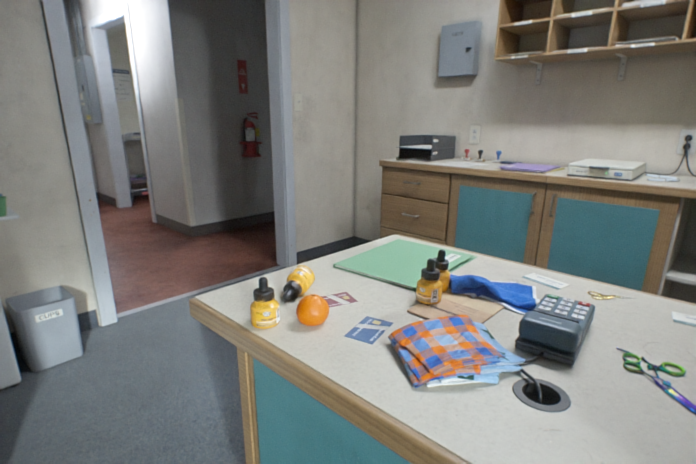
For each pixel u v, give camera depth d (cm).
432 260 79.6
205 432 149.2
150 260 328.0
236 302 81.5
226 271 306.0
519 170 211.4
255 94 412.1
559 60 221.0
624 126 212.6
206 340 210.8
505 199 214.9
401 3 285.5
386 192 268.3
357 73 324.2
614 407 52.6
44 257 199.6
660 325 73.9
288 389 82.6
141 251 349.8
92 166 552.4
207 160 389.5
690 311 79.5
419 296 80.9
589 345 67.1
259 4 395.5
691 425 49.6
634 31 201.1
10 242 188.8
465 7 255.9
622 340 68.7
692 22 172.8
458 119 274.2
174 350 201.5
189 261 326.5
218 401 165.5
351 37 314.3
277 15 264.7
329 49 301.2
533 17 230.1
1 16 171.3
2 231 185.9
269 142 435.8
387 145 318.6
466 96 267.2
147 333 217.1
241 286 89.3
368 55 313.5
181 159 375.4
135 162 590.5
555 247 202.6
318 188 321.5
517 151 252.2
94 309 220.8
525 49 236.2
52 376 180.5
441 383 55.9
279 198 303.2
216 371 185.1
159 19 350.8
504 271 99.7
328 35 297.9
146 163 428.4
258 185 436.8
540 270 100.5
